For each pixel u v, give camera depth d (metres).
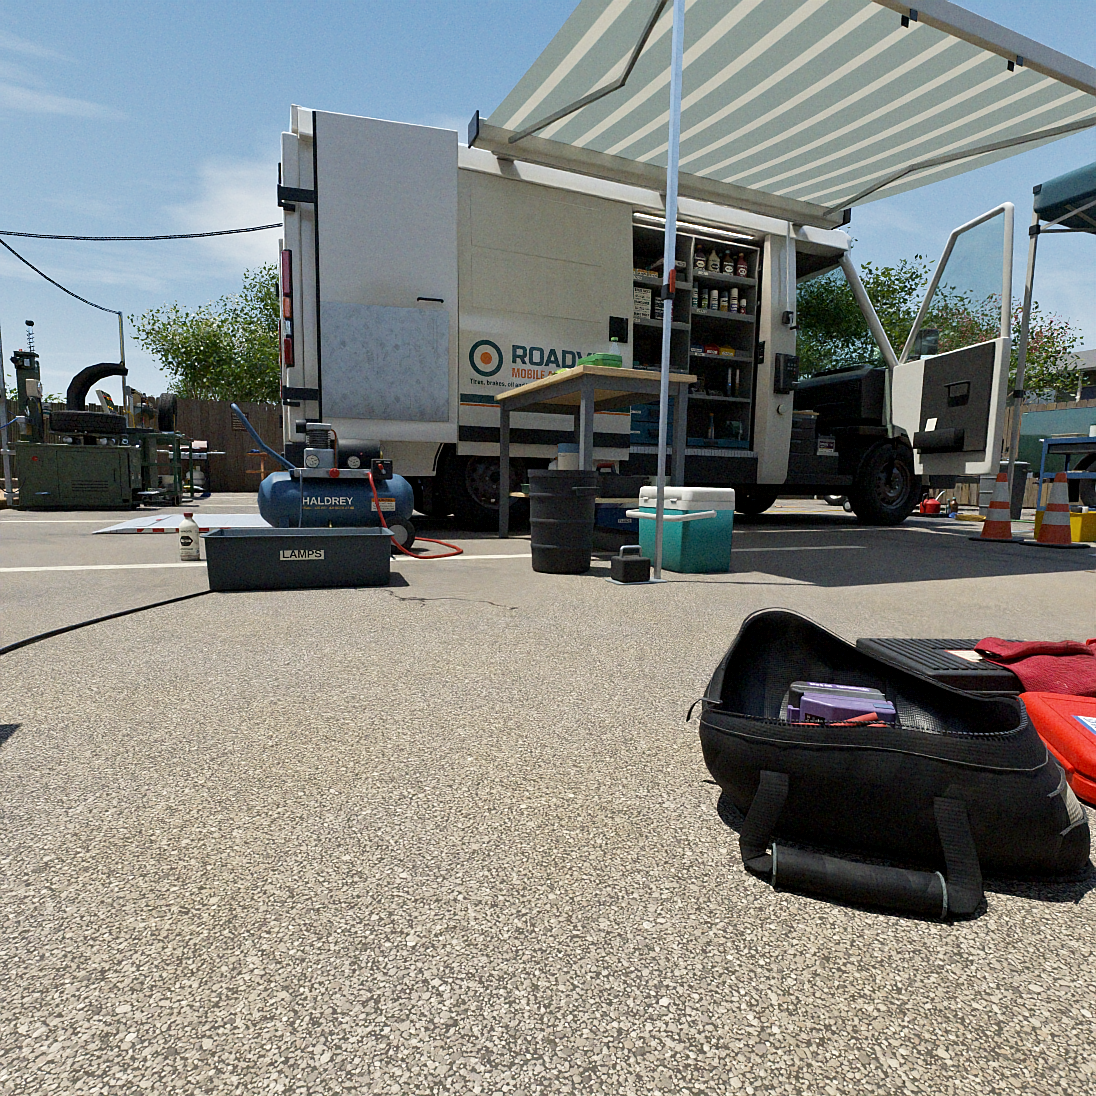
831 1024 0.429
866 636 1.530
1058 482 3.935
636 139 3.883
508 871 0.590
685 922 0.526
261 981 0.457
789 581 2.371
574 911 0.537
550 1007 0.439
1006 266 4.311
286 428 5.380
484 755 0.836
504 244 4.106
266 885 0.563
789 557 3.144
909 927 0.524
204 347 13.591
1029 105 3.250
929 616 1.778
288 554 2.011
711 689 0.819
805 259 5.890
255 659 1.251
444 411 3.847
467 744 0.869
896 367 5.479
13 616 1.583
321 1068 0.390
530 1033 0.418
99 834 0.638
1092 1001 0.452
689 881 0.580
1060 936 0.517
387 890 0.560
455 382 3.851
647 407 4.776
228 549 1.954
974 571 2.743
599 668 1.232
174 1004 0.436
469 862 0.602
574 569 2.452
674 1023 0.427
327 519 2.951
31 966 0.467
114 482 5.924
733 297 5.039
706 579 2.385
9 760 0.797
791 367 4.962
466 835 0.648
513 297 4.144
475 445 4.156
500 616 1.681
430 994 0.448
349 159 3.576
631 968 0.475
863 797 0.588
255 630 1.484
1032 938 0.514
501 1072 0.390
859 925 0.526
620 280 4.447
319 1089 0.377
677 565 2.549
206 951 0.484
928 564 2.961
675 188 2.170
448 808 0.700
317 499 2.895
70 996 0.441
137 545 3.169
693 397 4.948
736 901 0.553
